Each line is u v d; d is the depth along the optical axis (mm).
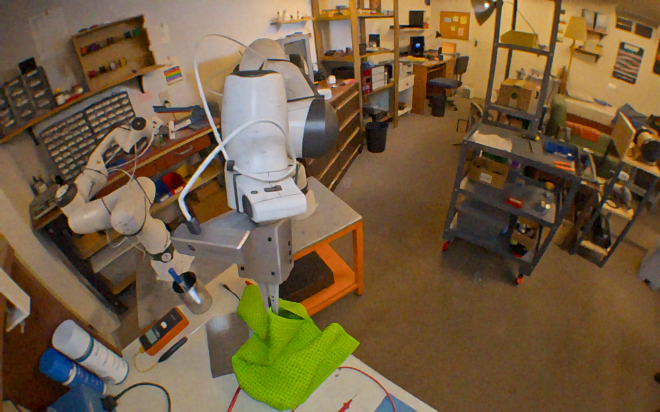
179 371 474
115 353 471
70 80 1097
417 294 1469
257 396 414
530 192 1353
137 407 399
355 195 2277
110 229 1350
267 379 436
